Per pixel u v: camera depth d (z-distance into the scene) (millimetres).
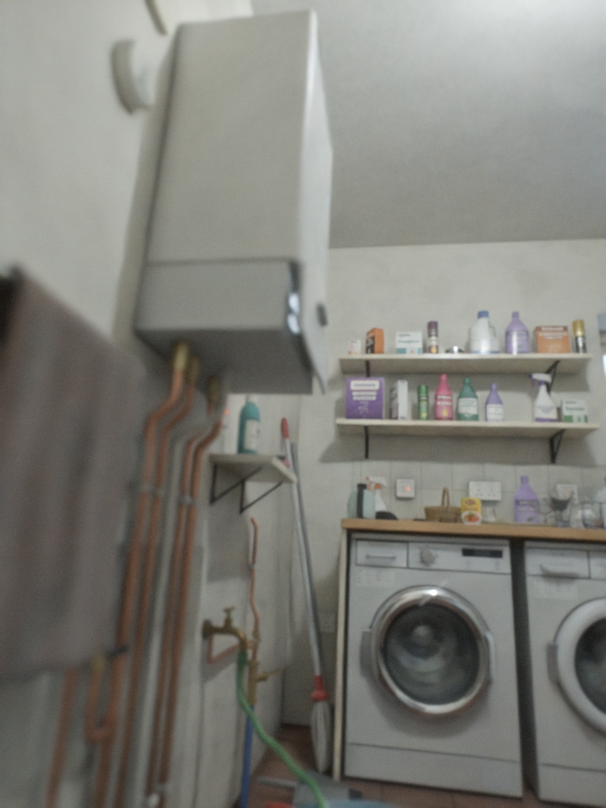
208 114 1052
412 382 2797
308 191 1023
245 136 1022
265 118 1028
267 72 1060
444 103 2071
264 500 2014
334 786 1771
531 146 2259
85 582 661
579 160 2322
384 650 1906
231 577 1584
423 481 2637
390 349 2867
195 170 1017
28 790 667
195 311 930
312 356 1027
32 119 673
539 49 1833
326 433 2788
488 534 1945
